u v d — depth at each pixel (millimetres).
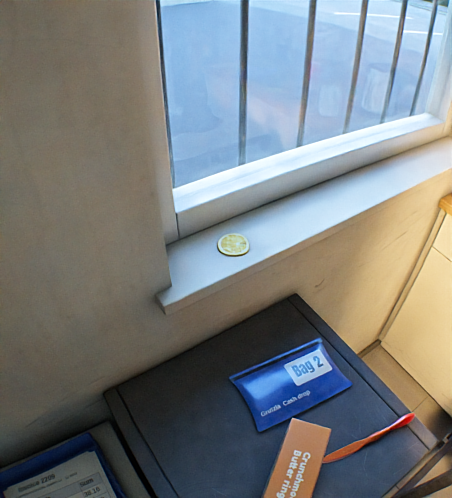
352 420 605
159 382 666
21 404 548
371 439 566
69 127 337
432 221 1098
